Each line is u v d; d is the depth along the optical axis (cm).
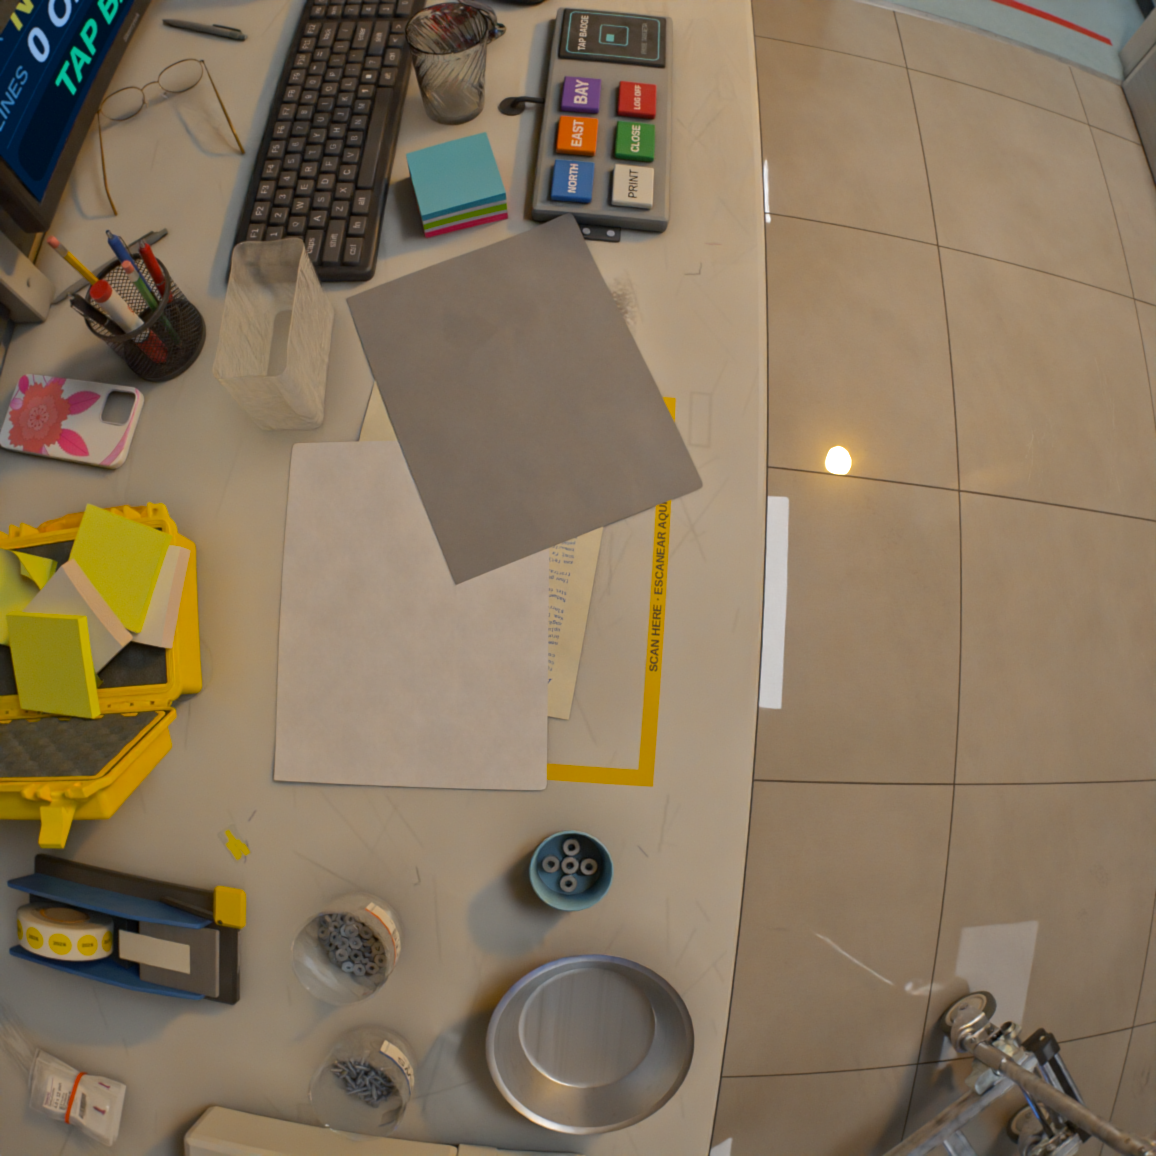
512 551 68.6
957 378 172.4
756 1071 147.8
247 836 64.4
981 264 177.8
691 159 75.8
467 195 69.7
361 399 70.6
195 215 73.2
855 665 161.4
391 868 64.6
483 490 69.3
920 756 159.0
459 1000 63.0
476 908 64.3
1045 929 153.7
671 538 69.6
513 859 65.1
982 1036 132.4
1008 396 172.4
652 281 73.3
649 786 66.2
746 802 66.4
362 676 66.6
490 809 65.6
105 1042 60.6
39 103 53.2
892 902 154.1
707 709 67.5
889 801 157.4
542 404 70.7
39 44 50.1
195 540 68.1
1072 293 178.2
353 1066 60.8
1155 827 157.8
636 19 75.9
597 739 66.8
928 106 185.7
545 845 65.0
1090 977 151.9
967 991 151.2
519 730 66.5
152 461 69.1
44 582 59.6
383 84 74.0
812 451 168.1
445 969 63.4
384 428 69.9
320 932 62.6
